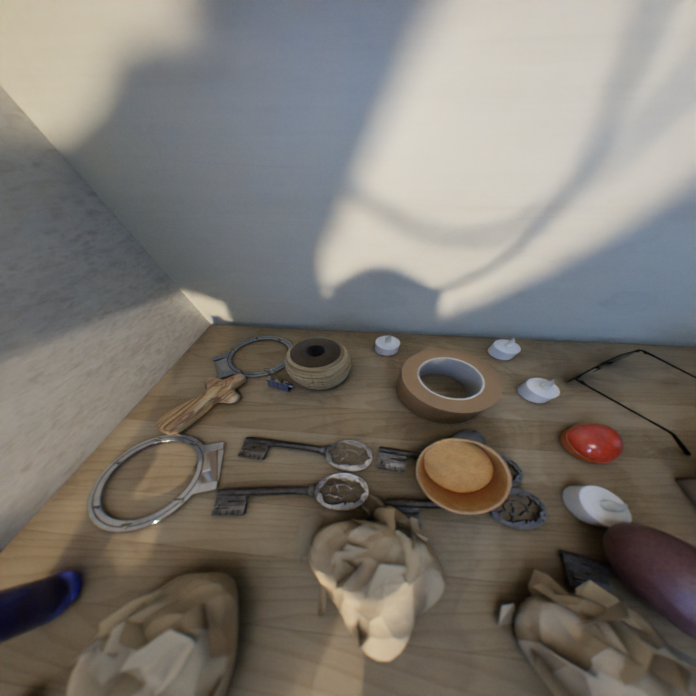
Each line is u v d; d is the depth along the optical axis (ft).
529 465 0.782
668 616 0.465
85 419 0.839
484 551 0.623
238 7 0.468
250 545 0.635
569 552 0.609
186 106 0.600
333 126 0.611
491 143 0.616
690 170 0.632
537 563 0.605
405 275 1.009
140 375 1.028
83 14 0.490
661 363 1.118
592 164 0.637
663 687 0.376
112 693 0.376
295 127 0.618
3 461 0.655
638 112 0.548
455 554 0.619
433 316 1.225
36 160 0.665
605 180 0.666
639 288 0.974
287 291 1.149
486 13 0.452
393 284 1.058
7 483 0.666
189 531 0.658
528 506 0.679
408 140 0.624
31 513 0.722
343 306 1.212
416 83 0.536
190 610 0.440
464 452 0.729
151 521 0.665
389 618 0.436
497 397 0.816
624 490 0.726
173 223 0.883
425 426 0.887
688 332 1.180
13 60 0.554
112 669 0.392
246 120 0.614
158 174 0.742
